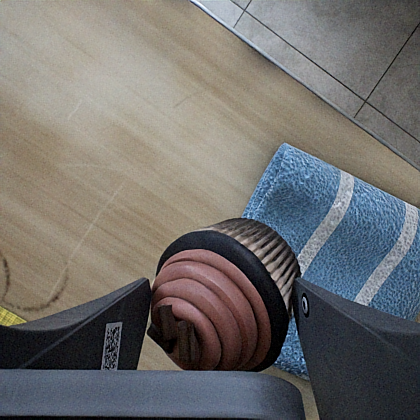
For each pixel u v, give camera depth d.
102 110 0.232
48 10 0.224
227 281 0.132
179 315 0.129
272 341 0.136
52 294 0.245
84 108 0.231
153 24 0.227
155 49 0.229
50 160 0.234
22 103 0.230
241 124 0.237
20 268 0.242
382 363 0.072
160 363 0.253
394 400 0.068
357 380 0.084
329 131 0.239
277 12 0.944
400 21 0.959
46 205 0.238
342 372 0.093
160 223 0.242
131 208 0.240
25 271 0.242
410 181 0.245
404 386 0.064
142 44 0.228
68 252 0.242
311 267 0.243
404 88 0.980
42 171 0.235
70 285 0.244
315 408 0.262
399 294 0.243
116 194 0.239
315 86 0.970
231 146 0.238
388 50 0.966
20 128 0.231
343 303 0.099
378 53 0.966
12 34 0.225
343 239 0.234
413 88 0.981
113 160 0.236
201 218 0.243
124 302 0.112
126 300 0.114
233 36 0.230
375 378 0.075
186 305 0.128
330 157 0.241
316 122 0.238
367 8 0.952
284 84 0.235
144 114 0.233
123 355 0.113
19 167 0.234
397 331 0.068
